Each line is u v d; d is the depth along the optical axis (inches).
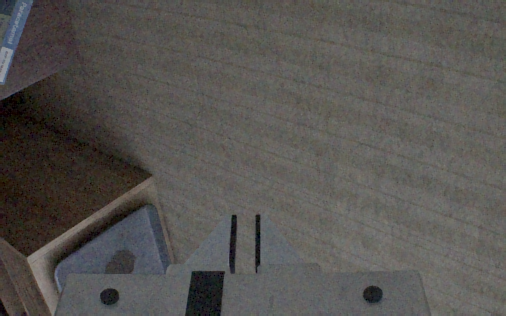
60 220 44.15
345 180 33.83
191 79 38.86
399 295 7.36
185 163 43.98
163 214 49.89
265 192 39.25
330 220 36.28
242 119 37.34
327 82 31.32
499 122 25.52
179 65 39.01
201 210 45.56
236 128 38.15
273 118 35.42
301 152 35.18
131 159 49.17
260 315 7.18
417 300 7.27
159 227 48.48
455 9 24.43
